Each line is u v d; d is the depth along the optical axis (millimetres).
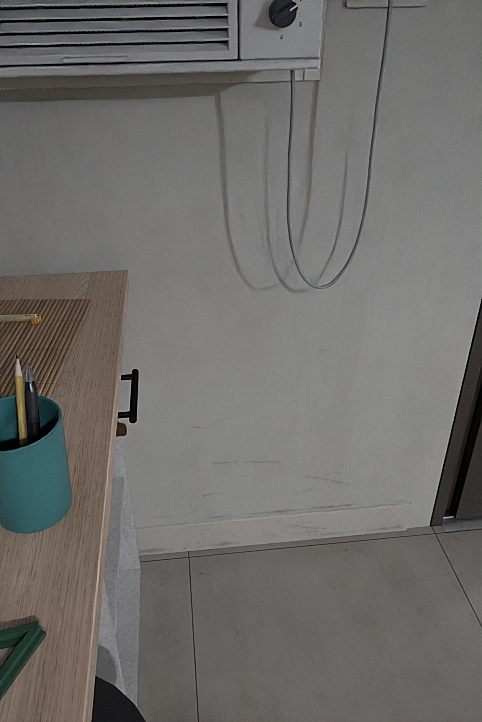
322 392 1241
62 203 980
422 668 1191
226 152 965
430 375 1248
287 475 1354
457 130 986
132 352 1142
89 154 944
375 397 1263
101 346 808
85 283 975
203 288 1087
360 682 1169
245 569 1394
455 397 1287
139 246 1032
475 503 1475
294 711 1125
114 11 732
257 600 1325
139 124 929
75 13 727
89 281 981
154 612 1303
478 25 907
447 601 1317
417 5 876
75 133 925
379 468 1374
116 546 1078
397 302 1147
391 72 928
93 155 945
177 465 1303
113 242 1024
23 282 981
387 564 1401
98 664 916
